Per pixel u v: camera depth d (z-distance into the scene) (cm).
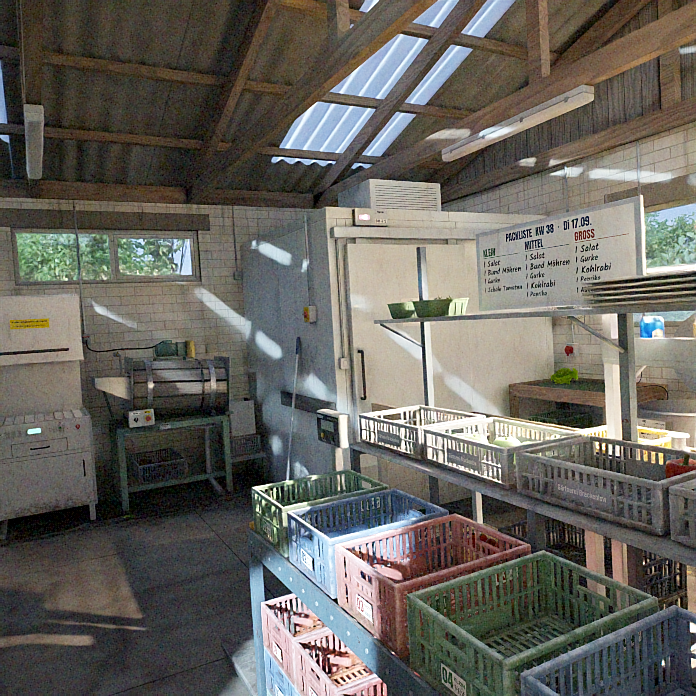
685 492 116.3
